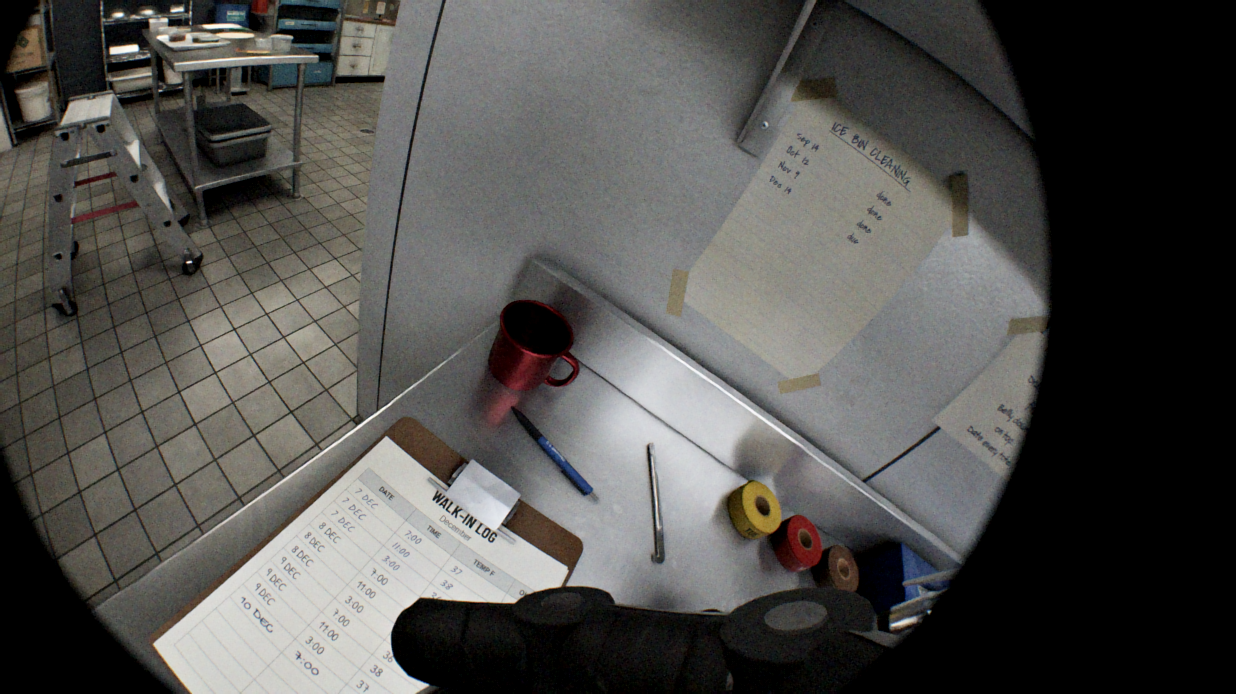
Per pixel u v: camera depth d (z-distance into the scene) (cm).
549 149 44.2
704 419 41.6
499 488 30.9
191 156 136.3
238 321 128.3
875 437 30.4
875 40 20.4
